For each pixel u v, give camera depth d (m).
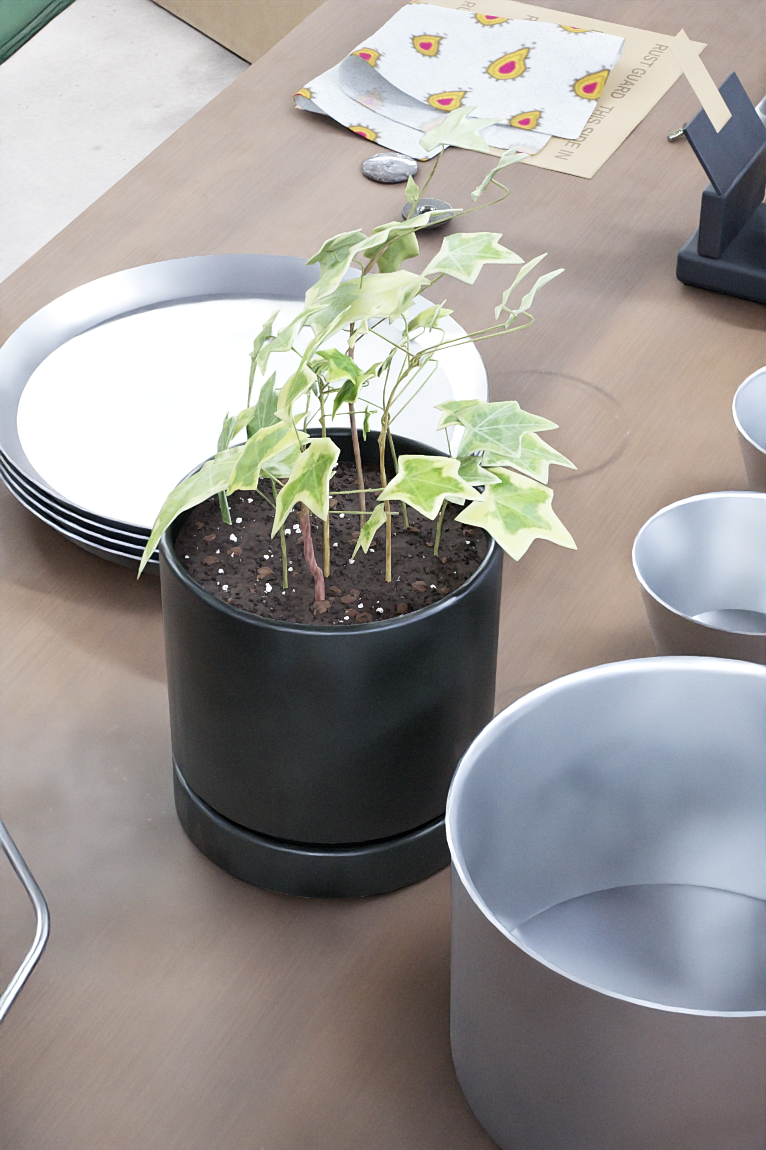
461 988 0.857
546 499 0.906
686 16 1.520
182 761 0.961
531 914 0.948
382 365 0.880
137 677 1.056
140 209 1.343
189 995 0.922
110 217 1.337
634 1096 0.808
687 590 1.062
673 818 0.944
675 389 1.220
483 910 0.810
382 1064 0.899
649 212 1.346
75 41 3.370
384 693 0.901
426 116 1.416
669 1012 0.779
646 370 1.232
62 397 1.171
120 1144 0.870
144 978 0.929
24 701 1.044
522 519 0.897
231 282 1.241
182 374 1.186
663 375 1.229
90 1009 0.917
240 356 1.198
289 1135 0.874
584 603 1.096
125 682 1.054
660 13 1.522
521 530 0.894
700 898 0.957
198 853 0.978
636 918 0.948
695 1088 0.800
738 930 0.944
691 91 1.448
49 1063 0.897
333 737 0.909
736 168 1.265
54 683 1.053
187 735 0.946
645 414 1.204
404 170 1.370
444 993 0.924
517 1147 0.857
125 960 0.935
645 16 1.519
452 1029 0.887
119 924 0.949
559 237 1.326
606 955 0.934
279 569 0.929
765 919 0.949
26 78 3.290
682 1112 0.808
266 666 0.894
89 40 3.372
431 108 1.423
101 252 1.310
